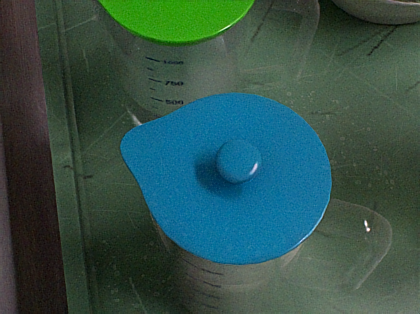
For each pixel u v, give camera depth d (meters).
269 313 0.606
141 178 0.465
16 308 0.671
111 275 0.617
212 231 0.451
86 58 0.703
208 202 0.459
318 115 0.682
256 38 0.715
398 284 0.618
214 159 0.471
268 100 0.489
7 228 0.688
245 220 0.455
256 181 0.465
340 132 0.675
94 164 0.658
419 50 0.712
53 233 1.049
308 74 0.699
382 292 0.615
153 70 0.549
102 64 0.701
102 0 0.520
